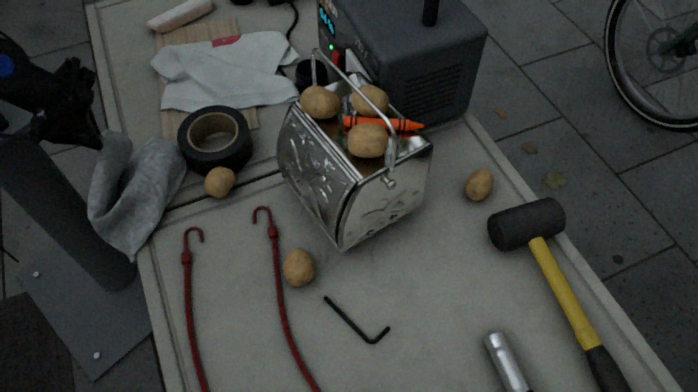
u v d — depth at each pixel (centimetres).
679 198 165.4
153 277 70.9
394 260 72.3
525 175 171.1
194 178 80.7
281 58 95.0
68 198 113.2
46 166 104.5
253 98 89.0
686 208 163.1
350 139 58.6
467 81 79.5
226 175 75.9
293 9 105.5
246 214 76.8
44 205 108.4
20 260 153.4
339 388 62.3
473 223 75.7
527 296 69.0
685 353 136.1
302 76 87.6
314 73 65.8
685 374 132.8
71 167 174.0
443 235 74.5
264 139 85.2
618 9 177.0
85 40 212.9
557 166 173.2
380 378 62.9
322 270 71.4
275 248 72.5
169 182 79.1
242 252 73.1
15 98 57.5
